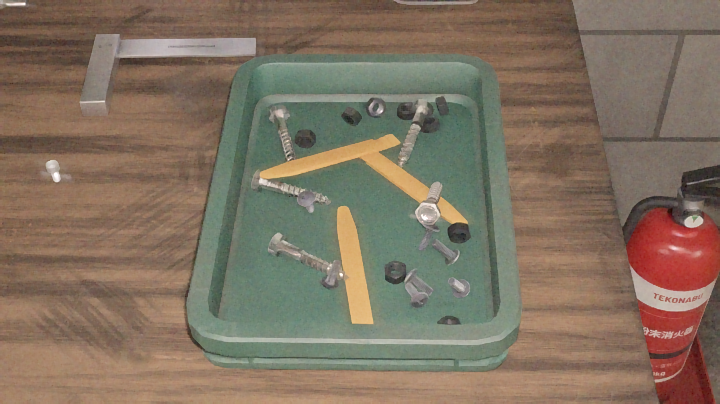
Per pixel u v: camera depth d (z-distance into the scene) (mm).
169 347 678
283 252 710
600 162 799
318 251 721
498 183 712
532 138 823
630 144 1436
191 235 754
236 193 746
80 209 778
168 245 747
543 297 700
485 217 735
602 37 1298
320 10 969
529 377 651
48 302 710
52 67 914
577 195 773
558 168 795
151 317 697
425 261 711
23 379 662
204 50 917
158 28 955
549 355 663
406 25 946
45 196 790
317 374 658
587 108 849
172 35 946
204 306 637
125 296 712
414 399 641
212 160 815
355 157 784
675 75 1340
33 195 791
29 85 895
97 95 855
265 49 925
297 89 844
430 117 814
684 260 1293
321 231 736
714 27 1280
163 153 823
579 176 788
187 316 697
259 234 735
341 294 691
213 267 661
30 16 976
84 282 723
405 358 625
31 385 658
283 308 684
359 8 969
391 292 691
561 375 651
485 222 732
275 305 686
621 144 1437
